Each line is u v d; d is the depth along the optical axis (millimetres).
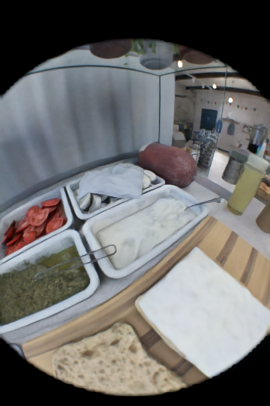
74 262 250
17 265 207
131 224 316
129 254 257
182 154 376
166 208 354
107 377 57
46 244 242
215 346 71
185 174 386
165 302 121
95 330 115
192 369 67
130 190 363
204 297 119
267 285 120
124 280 245
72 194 385
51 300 172
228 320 90
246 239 236
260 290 119
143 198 349
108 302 146
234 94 2608
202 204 316
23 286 183
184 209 332
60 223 314
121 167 454
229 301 106
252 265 156
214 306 108
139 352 80
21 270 217
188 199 347
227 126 3883
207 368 53
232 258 175
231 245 195
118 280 245
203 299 118
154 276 172
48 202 377
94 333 112
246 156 1171
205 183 488
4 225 315
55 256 261
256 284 129
